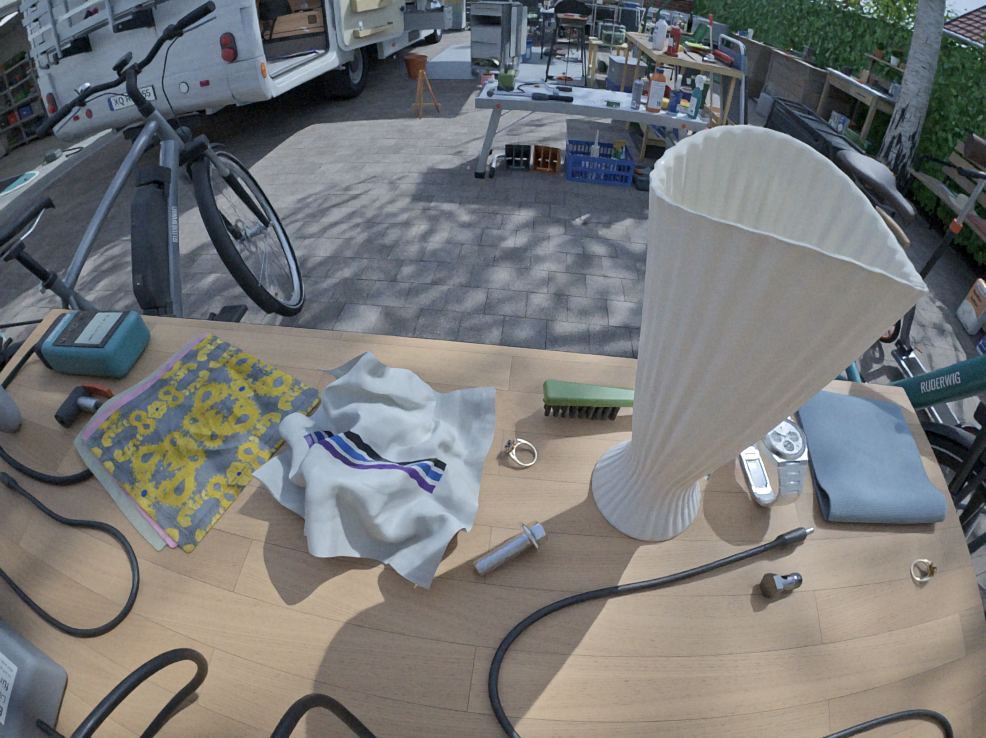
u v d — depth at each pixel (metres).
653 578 0.276
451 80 4.537
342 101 4.018
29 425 0.342
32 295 1.907
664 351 0.188
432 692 0.228
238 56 2.159
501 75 2.290
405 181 2.573
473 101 3.864
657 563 0.284
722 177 0.200
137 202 0.974
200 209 1.165
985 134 1.892
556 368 0.409
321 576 0.276
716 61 2.480
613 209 2.358
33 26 1.696
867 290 0.107
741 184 0.200
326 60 3.056
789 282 0.119
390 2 3.337
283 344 0.428
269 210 1.779
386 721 0.214
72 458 0.321
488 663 0.241
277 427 0.356
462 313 1.736
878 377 1.516
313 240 2.120
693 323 0.161
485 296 1.808
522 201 2.391
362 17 3.195
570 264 1.973
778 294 0.124
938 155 2.558
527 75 4.765
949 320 1.821
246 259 2.020
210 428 0.351
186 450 0.335
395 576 0.279
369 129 3.311
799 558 0.276
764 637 0.240
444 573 0.281
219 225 1.183
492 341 1.630
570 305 1.776
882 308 0.112
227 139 3.417
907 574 0.252
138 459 0.324
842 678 0.209
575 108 2.202
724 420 0.186
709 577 0.274
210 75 2.247
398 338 0.434
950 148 2.393
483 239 2.108
